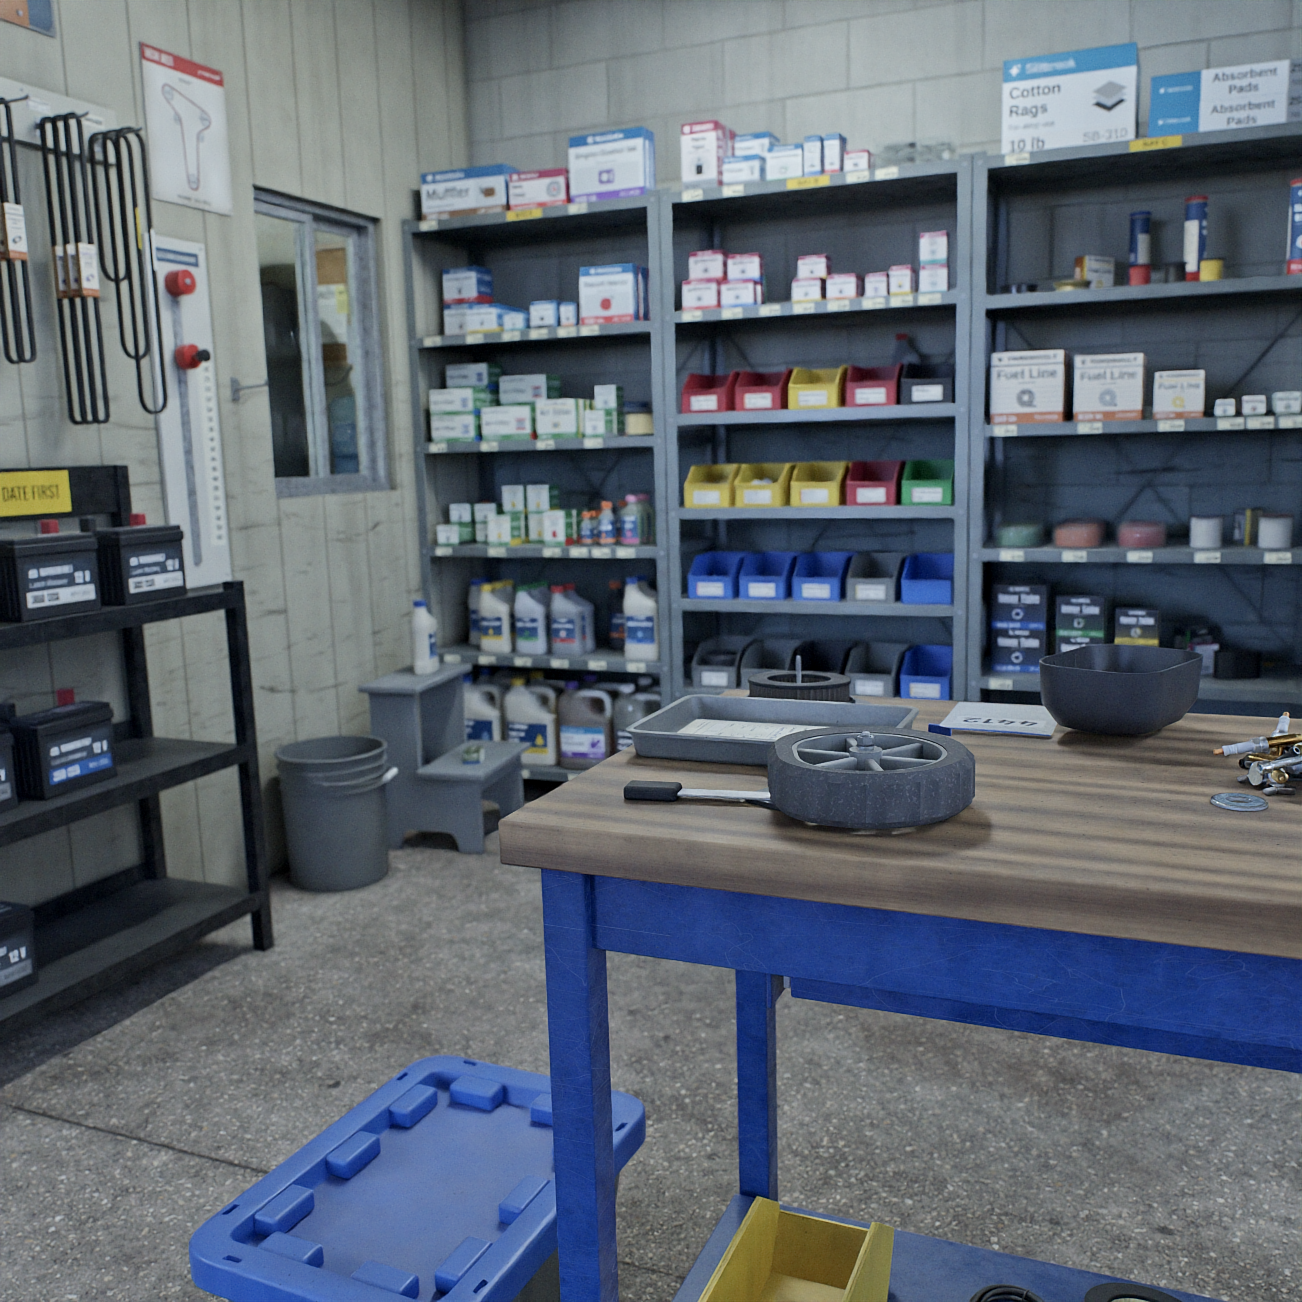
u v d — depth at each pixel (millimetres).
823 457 3987
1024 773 1154
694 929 1034
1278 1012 863
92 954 2592
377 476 3986
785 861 957
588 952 1069
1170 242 3496
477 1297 1302
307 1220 1486
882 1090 2228
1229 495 3540
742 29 3870
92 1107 2244
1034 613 3475
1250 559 3143
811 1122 2130
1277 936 825
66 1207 1942
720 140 3566
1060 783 1118
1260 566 3538
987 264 3684
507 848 1056
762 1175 1603
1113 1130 2076
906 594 3521
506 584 4233
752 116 3901
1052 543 3525
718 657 3817
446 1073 1790
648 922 1050
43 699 2758
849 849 953
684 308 3659
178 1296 1728
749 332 4017
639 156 3633
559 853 1036
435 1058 1823
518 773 3899
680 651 3802
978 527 3392
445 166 4170
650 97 4021
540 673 4260
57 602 2470
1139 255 3409
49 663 2769
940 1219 1853
